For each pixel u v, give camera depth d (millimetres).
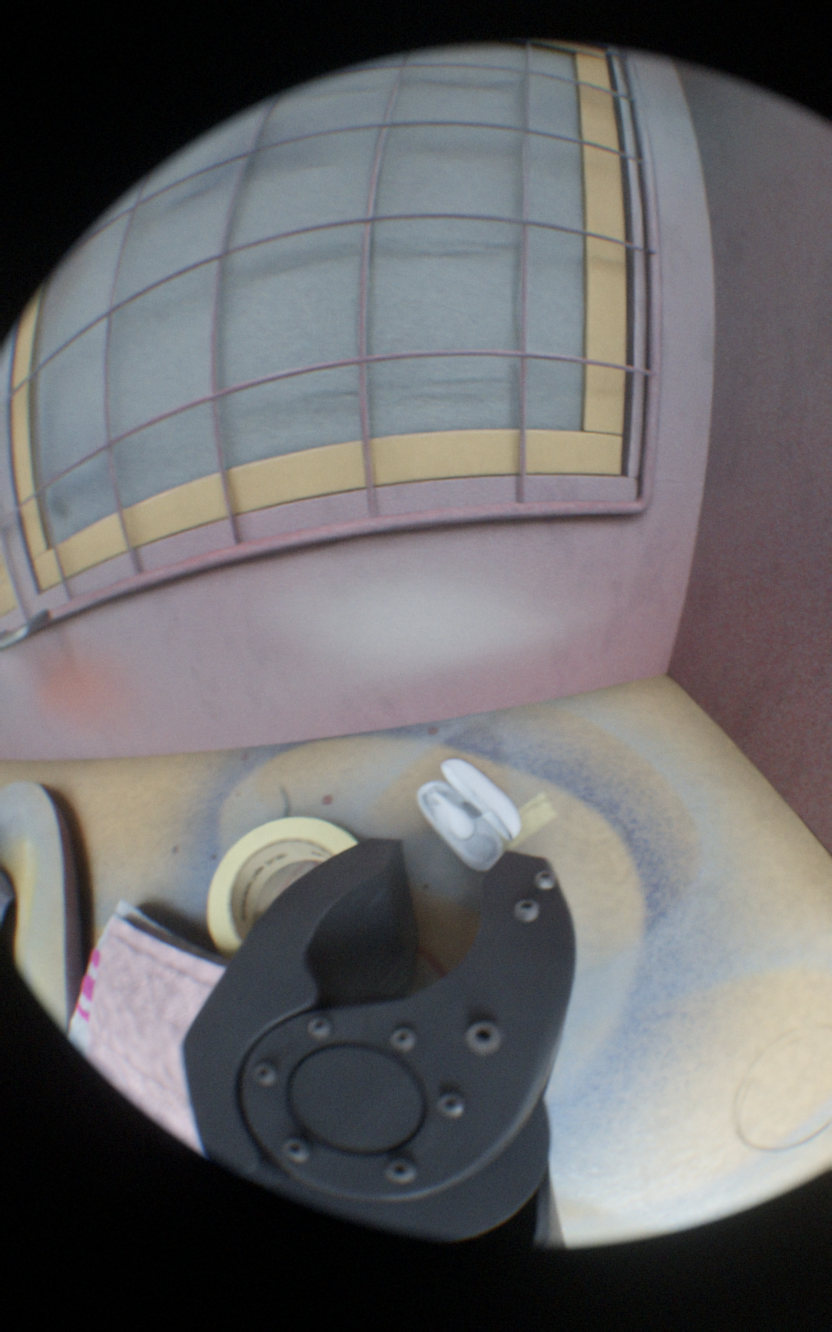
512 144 76
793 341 131
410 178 83
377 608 229
